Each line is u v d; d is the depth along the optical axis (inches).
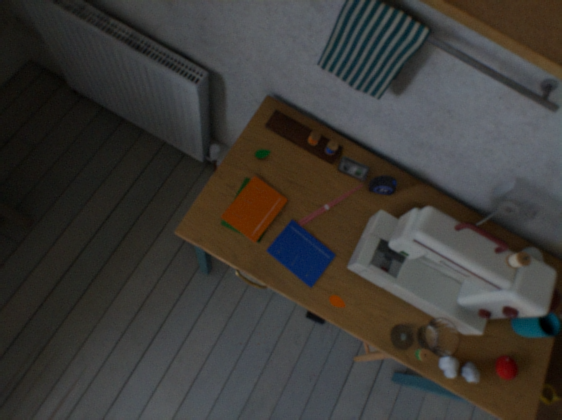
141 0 45.13
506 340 42.29
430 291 39.03
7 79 73.11
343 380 66.53
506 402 40.21
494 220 48.02
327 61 35.66
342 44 33.06
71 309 63.09
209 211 41.30
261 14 37.99
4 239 64.61
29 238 65.31
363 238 41.29
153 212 70.08
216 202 41.74
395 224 40.69
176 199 71.50
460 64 32.05
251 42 42.09
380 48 31.33
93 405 59.43
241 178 43.06
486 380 40.58
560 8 24.74
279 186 43.51
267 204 42.28
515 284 31.96
